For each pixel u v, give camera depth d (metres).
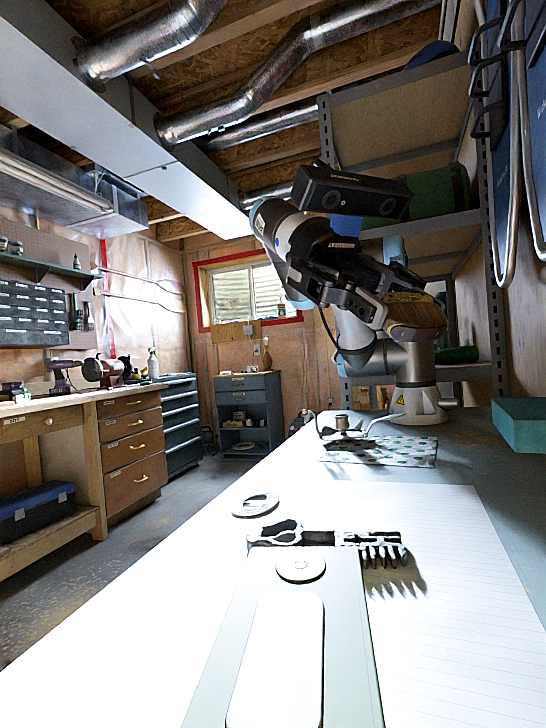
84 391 2.494
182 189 2.358
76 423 2.049
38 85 1.415
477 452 0.555
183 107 2.147
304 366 3.924
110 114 1.612
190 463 3.408
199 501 2.661
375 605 0.243
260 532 0.334
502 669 0.188
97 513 2.145
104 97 1.530
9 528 1.780
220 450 3.768
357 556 0.168
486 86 0.844
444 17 1.470
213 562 0.311
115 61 1.387
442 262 1.562
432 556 0.293
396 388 0.828
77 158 2.441
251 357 4.148
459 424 0.751
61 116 1.596
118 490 2.330
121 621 0.248
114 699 0.190
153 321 3.780
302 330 3.910
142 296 3.640
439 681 0.185
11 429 1.713
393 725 0.165
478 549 0.298
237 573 0.292
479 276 1.230
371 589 0.259
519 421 0.348
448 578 0.264
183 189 2.359
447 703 0.173
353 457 0.579
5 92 1.438
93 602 0.271
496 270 0.795
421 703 0.174
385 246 0.462
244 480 0.515
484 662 0.193
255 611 0.137
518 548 0.295
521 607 0.230
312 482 0.484
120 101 1.619
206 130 1.837
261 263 4.223
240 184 3.097
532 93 0.570
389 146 1.392
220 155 2.614
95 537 2.188
